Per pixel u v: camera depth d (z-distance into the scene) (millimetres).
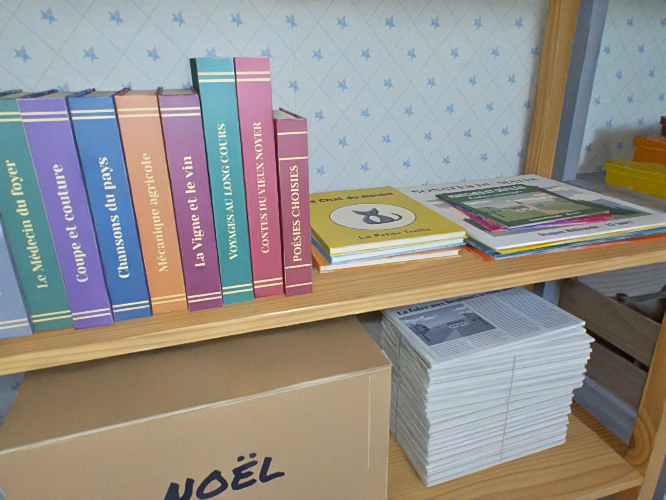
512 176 951
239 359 635
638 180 902
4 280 434
